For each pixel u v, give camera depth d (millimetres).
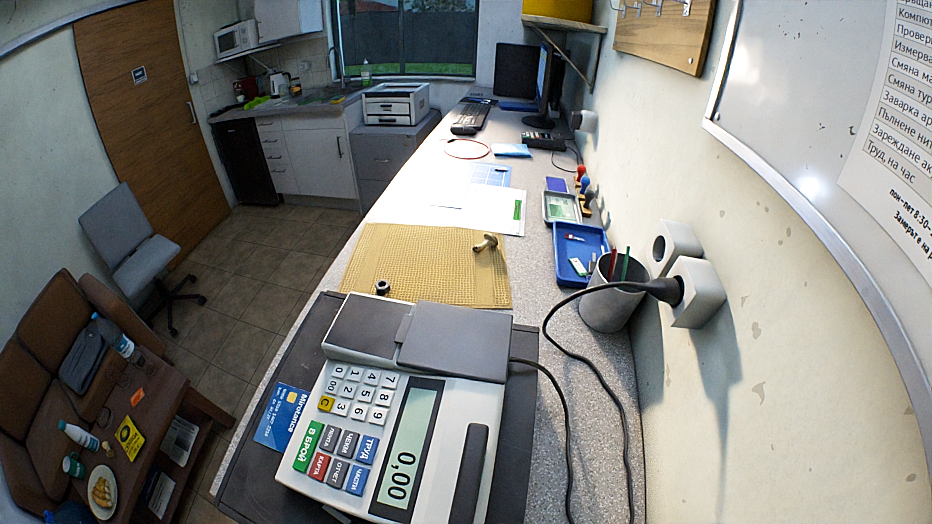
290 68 2086
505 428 308
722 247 286
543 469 344
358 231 715
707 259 316
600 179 843
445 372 294
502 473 269
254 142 1951
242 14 1715
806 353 138
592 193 761
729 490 166
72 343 693
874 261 77
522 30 1711
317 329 396
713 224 308
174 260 1760
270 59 2029
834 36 75
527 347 391
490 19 1694
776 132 178
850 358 91
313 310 424
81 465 338
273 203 2352
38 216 565
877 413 51
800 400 130
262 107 1801
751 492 138
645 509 285
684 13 304
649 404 384
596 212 816
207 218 2074
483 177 930
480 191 864
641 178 551
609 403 415
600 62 865
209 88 1759
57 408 434
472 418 261
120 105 995
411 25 8741
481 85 2039
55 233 708
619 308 466
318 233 2146
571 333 517
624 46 596
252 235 2113
